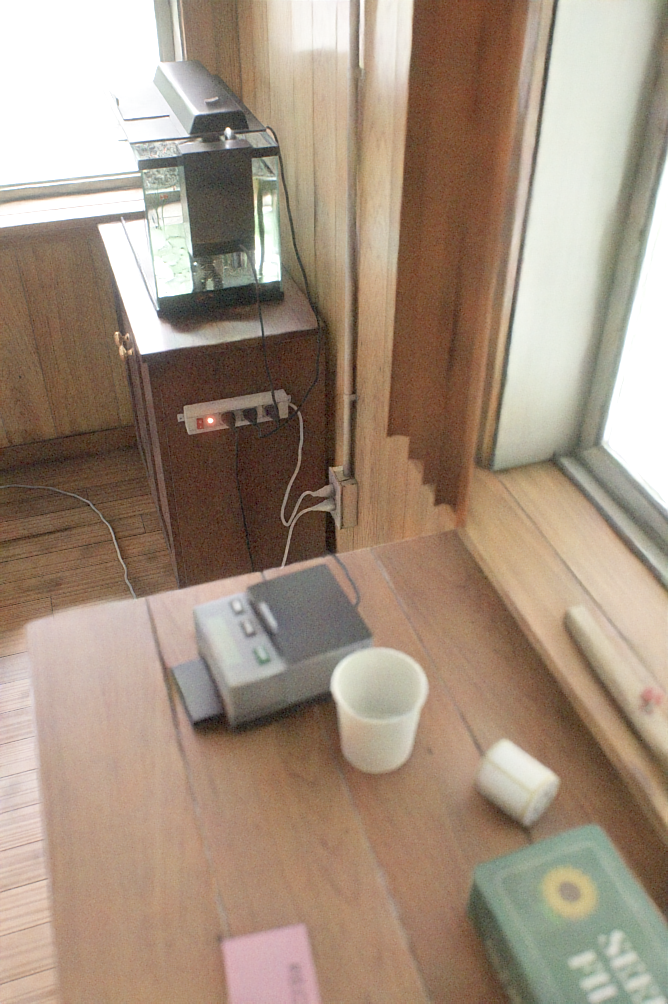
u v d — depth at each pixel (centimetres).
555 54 92.8
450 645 111.4
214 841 90.9
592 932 76.3
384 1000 79.2
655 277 562.7
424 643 111.8
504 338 113.6
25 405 253.8
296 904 85.9
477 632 113.1
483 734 101.1
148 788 95.7
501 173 88.7
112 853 89.9
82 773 97.1
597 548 113.3
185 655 110.1
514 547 113.4
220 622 102.7
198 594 118.3
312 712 103.5
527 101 96.1
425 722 102.4
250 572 215.7
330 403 200.2
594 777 96.8
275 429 175.4
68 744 100.0
